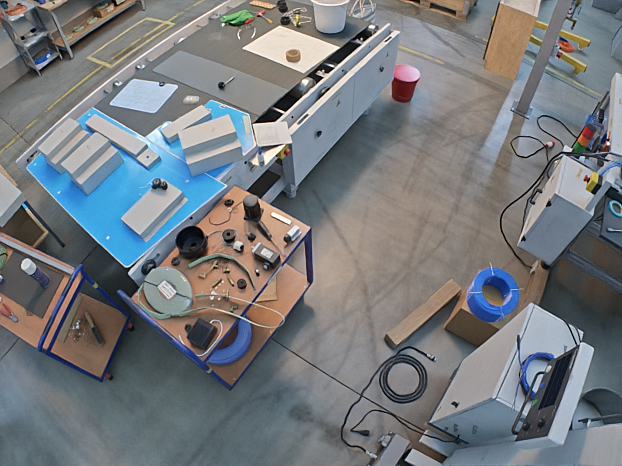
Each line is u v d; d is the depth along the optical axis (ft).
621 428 2.314
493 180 10.306
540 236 6.853
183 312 5.574
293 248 6.270
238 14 9.821
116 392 7.376
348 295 8.613
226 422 7.129
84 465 6.410
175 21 15.786
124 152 7.294
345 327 8.213
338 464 6.648
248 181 7.714
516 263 8.892
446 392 6.406
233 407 7.304
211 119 7.713
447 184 10.243
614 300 8.148
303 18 9.981
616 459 2.203
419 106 11.977
